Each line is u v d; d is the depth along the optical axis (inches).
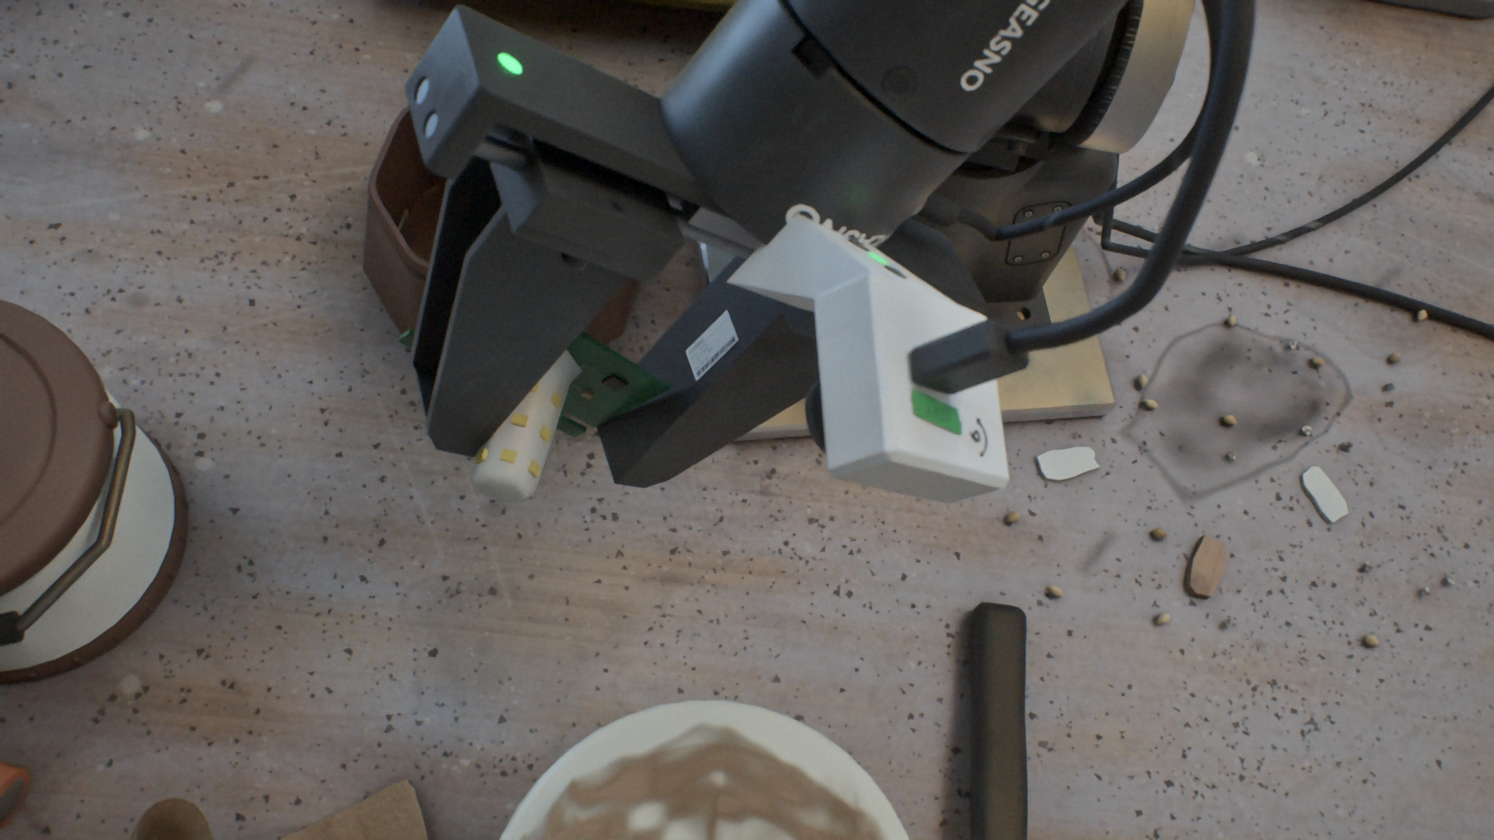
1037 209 15.43
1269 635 16.83
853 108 8.94
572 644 15.37
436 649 15.10
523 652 15.24
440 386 10.58
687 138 9.58
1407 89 21.34
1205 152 6.78
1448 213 20.35
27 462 12.08
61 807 13.80
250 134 17.59
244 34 18.25
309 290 16.76
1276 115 20.65
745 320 11.67
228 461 15.65
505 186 9.31
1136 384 18.12
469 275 9.64
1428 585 17.51
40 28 17.77
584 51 19.05
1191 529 17.30
